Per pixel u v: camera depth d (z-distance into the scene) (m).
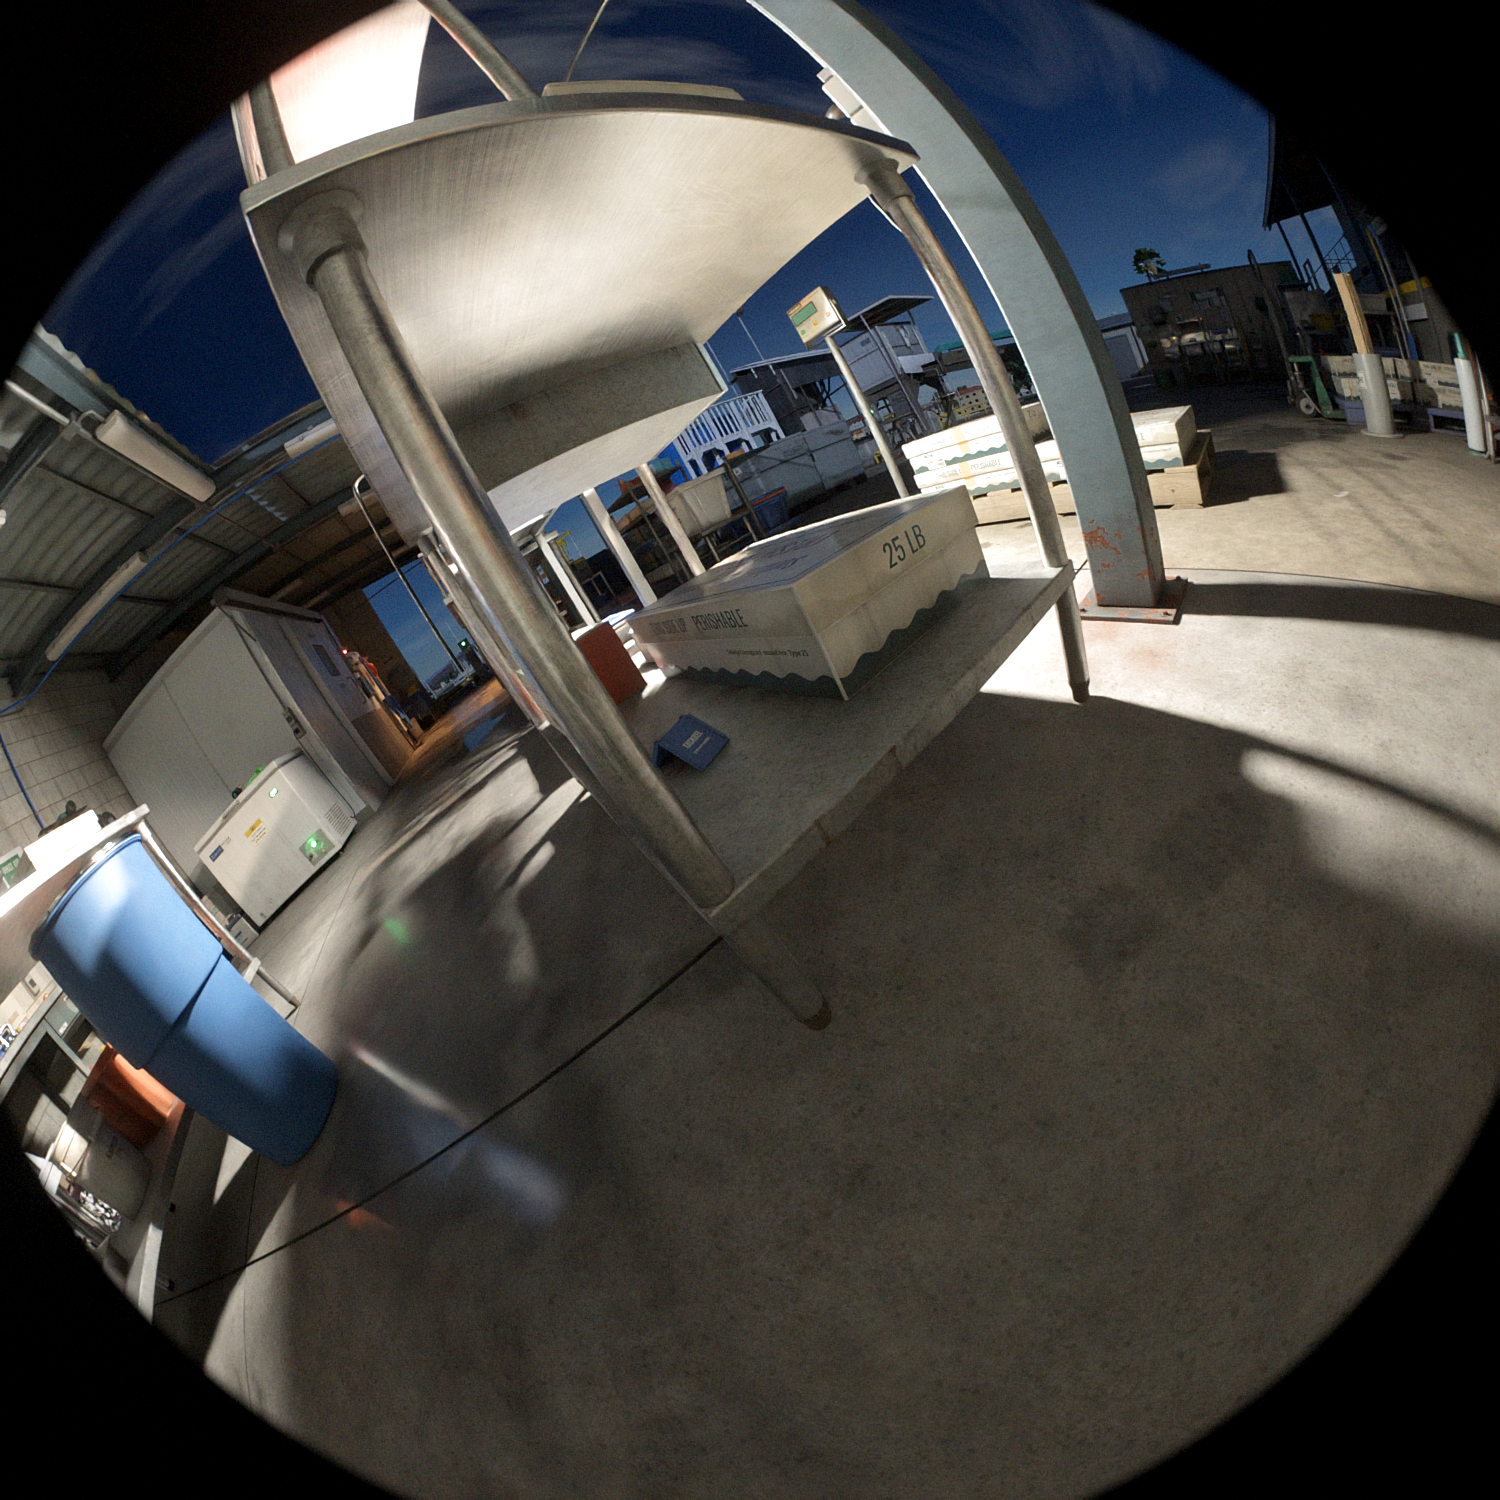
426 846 1.731
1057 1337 0.117
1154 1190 0.175
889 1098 0.363
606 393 0.721
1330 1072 0.134
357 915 1.493
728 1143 0.385
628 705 0.946
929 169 0.407
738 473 6.034
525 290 0.358
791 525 3.926
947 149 0.352
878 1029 0.431
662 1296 0.253
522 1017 0.667
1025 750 0.652
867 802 0.413
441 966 0.904
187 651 2.231
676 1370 0.180
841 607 0.492
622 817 0.551
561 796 1.405
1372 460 0.585
